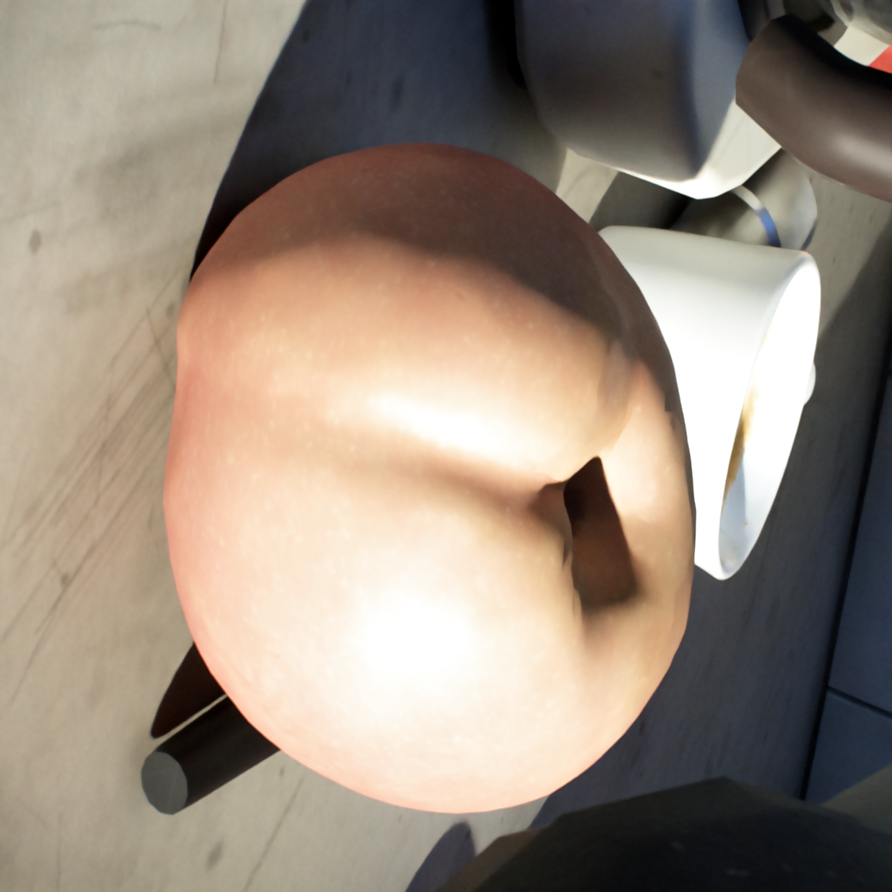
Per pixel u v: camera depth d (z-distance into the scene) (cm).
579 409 24.9
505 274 24.7
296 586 24.4
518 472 24.6
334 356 24.3
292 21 28.5
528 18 34.2
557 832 7.5
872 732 93.8
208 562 25.2
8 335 23.9
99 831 29.5
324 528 24.1
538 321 24.6
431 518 24.0
